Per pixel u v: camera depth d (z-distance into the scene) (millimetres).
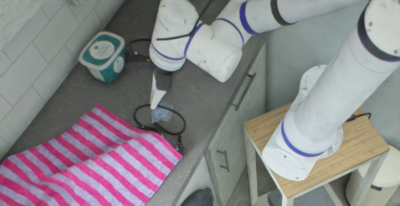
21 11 905
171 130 1433
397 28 658
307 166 1182
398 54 698
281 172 1267
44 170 1331
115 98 1488
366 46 737
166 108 1342
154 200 1323
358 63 781
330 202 2045
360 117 1536
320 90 922
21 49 1316
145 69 1543
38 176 1321
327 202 2045
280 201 2047
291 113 1108
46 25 1373
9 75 1307
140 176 1324
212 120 1451
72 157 1382
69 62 1521
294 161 1167
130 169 1309
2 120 1339
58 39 1437
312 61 1806
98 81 1519
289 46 1782
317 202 2045
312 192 2068
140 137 1324
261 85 1973
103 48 1466
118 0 1656
